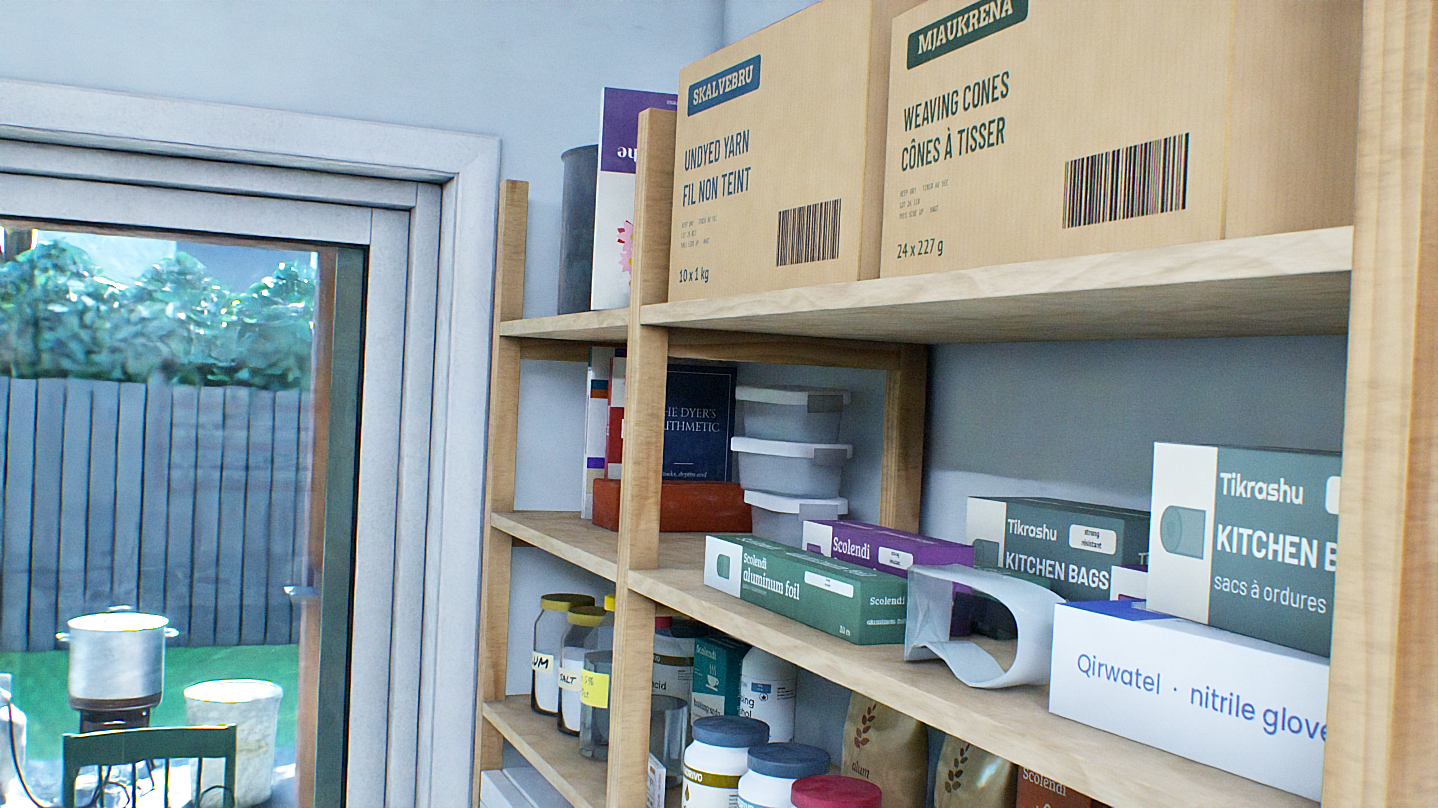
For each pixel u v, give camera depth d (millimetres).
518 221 1961
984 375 1477
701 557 1547
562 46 2077
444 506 2018
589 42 2094
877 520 1676
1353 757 570
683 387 1916
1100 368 1299
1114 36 770
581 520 1903
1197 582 786
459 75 2014
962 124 927
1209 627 770
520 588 2078
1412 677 558
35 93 1768
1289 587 714
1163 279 692
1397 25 564
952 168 937
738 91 1267
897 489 1545
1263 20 686
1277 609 722
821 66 1124
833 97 1104
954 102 938
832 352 1510
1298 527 710
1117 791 708
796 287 1149
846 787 1189
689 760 1375
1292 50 693
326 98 1936
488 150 2019
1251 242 637
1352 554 576
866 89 1059
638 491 1416
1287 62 692
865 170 1058
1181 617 798
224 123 1867
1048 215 825
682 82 1387
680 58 2157
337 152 1935
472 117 2024
